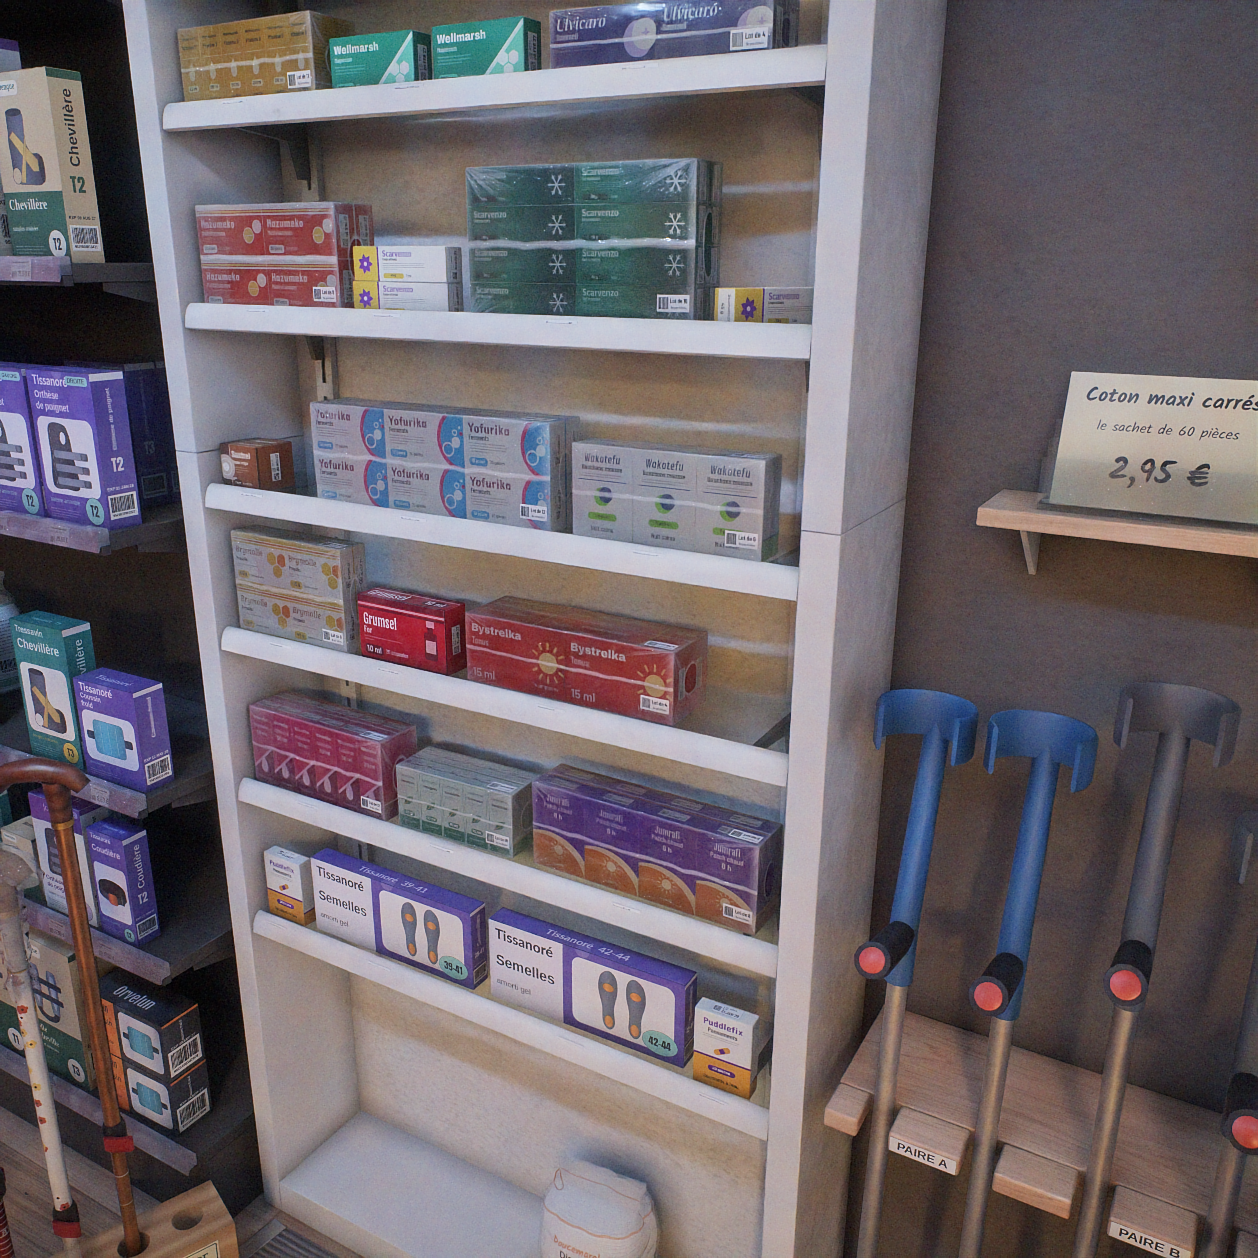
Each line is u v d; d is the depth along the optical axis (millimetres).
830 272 984
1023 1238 1393
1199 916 1180
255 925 1678
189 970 2125
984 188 1097
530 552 1235
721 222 1219
